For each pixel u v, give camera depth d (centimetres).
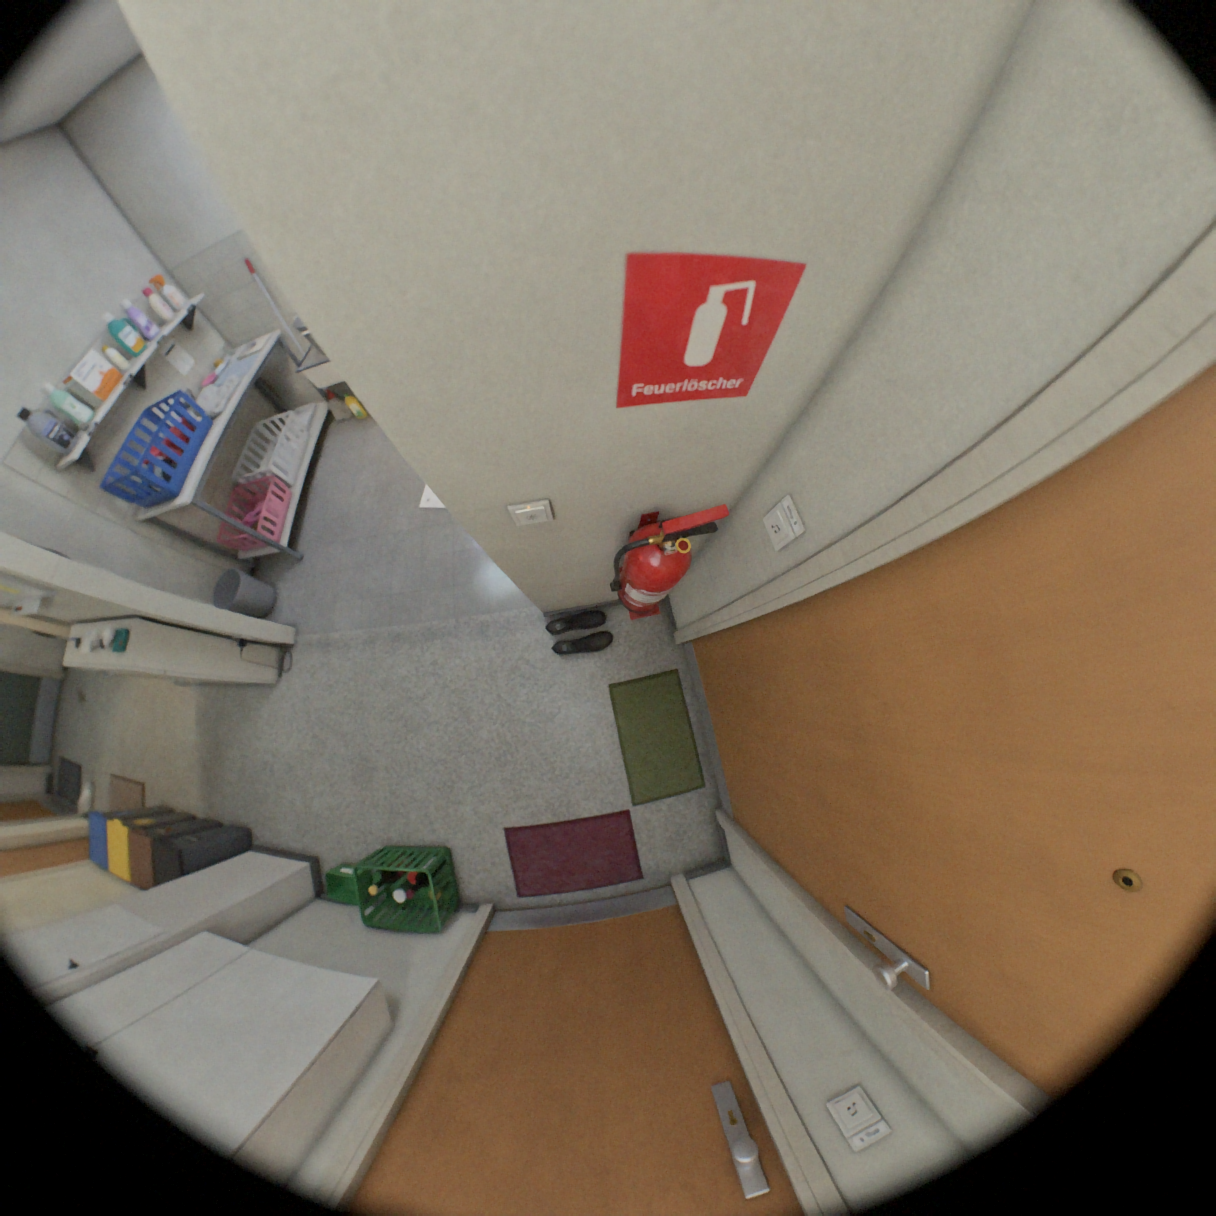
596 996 50.6
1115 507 11.6
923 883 25.4
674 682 146.6
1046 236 10.8
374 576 168.6
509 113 13.5
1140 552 9.7
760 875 76.5
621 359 35.0
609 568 108.5
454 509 56.8
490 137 14.6
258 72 6.3
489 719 138.2
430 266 21.7
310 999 27.8
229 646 112.0
